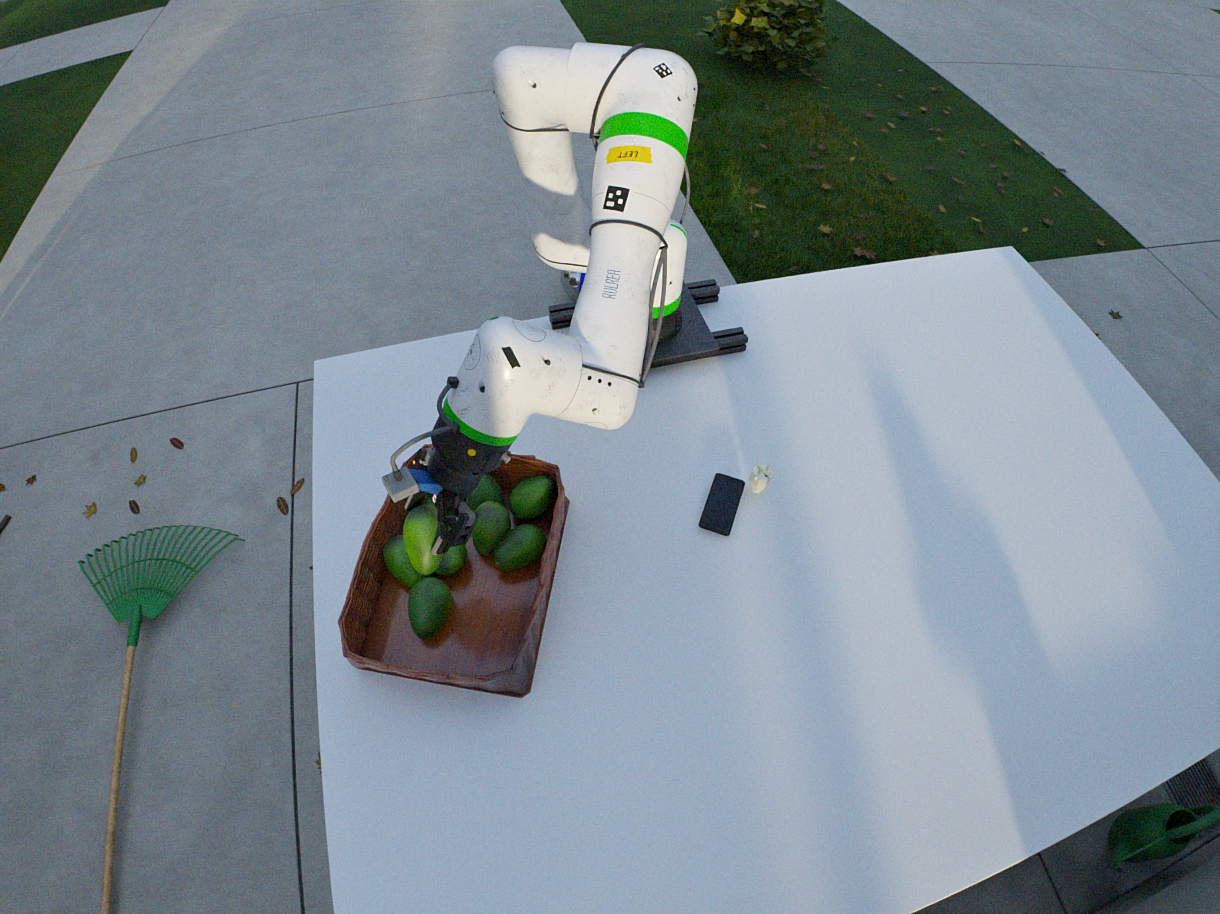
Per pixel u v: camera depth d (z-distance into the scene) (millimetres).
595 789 899
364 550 1005
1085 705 962
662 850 851
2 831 1395
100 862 1384
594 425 831
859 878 825
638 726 953
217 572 1890
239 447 2173
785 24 3816
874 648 1027
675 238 1194
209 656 1732
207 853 1427
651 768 917
